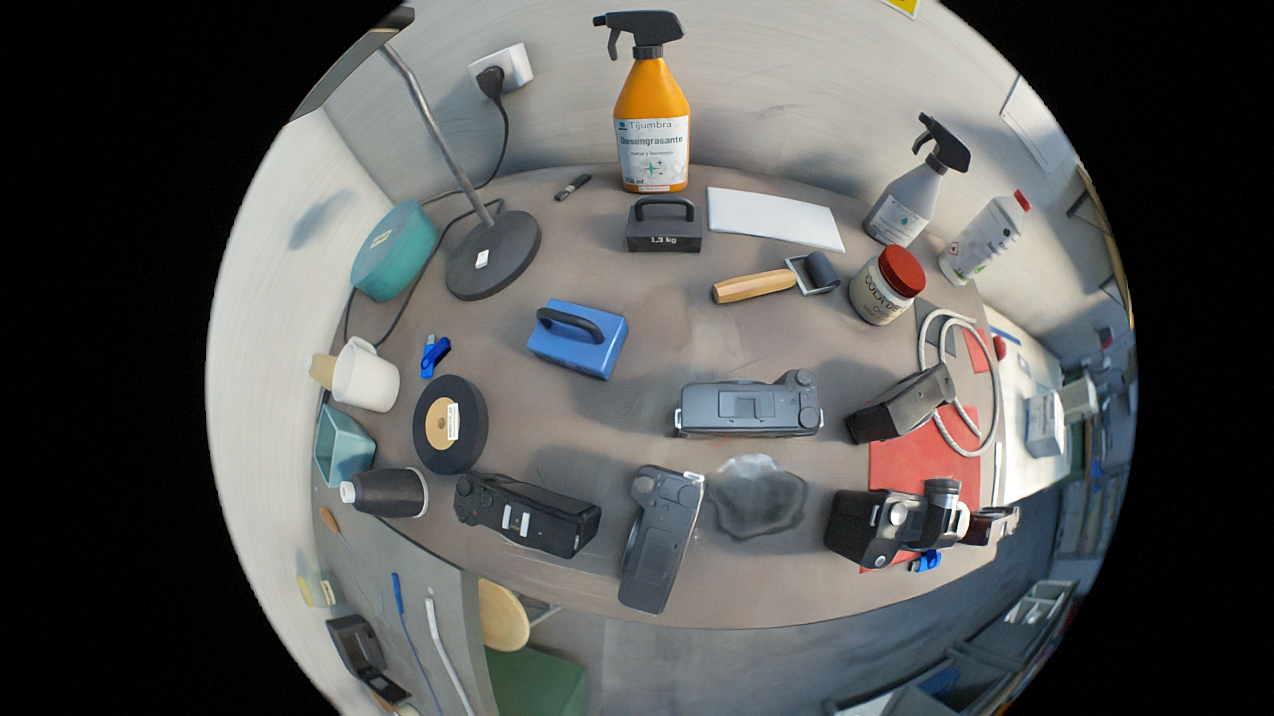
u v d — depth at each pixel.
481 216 0.304
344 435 0.192
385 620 0.185
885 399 0.222
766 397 0.214
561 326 0.272
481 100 0.234
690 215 0.297
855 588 0.225
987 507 0.222
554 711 0.450
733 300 0.297
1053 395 0.268
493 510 0.186
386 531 0.234
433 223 0.360
